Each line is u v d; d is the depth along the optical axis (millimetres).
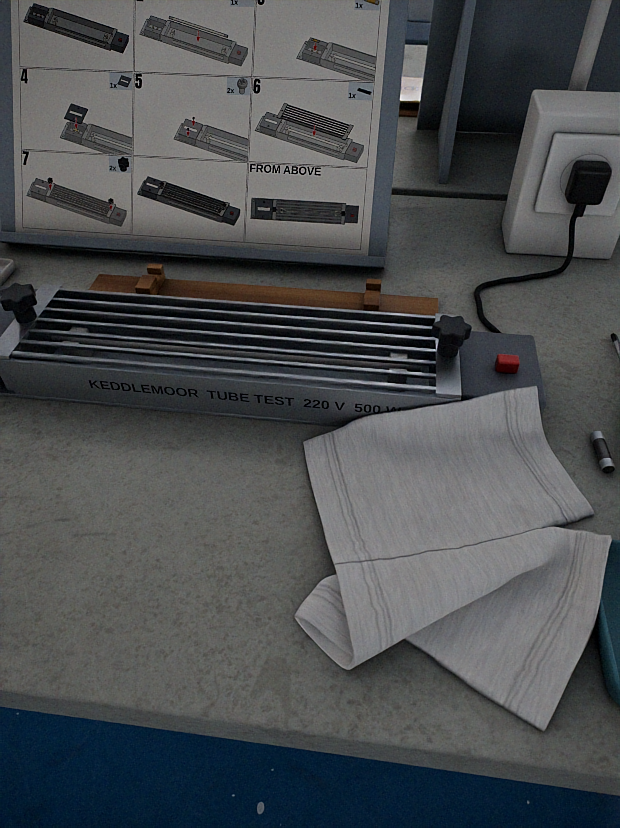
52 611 410
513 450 502
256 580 426
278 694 372
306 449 504
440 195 849
